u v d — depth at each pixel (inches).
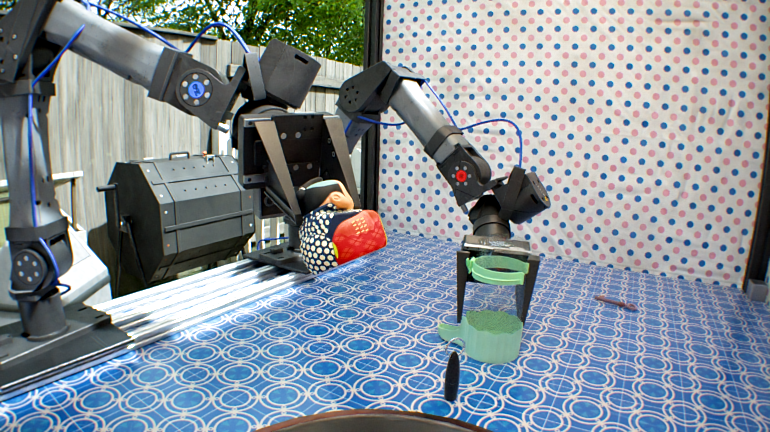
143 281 79.42
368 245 14.43
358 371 21.63
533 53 39.72
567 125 39.31
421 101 28.85
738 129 31.36
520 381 20.81
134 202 79.68
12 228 17.29
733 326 25.71
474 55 42.77
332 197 14.49
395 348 24.15
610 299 31.39
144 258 80.99
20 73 16.10
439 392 19.94
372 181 49.90
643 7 33.70
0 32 15.00
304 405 18.54
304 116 16.45
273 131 15.40
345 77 166.46
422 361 22.80
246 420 17.13
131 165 78.32
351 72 169.36
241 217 93.28
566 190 40.37
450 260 40.75
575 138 39.13
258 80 18.06
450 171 27.72
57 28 16.04
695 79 32.60
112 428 15.35
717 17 30.53
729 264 33.34
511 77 41.26
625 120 36.47
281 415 17.70
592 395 19.29
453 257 41.71
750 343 23.11
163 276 84.01
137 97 94.85
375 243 14.63
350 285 33.67
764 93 29.63
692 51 32.28
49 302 18.95
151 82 17.39
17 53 15.36
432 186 47.68
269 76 18.41
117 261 84.03
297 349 23.53
